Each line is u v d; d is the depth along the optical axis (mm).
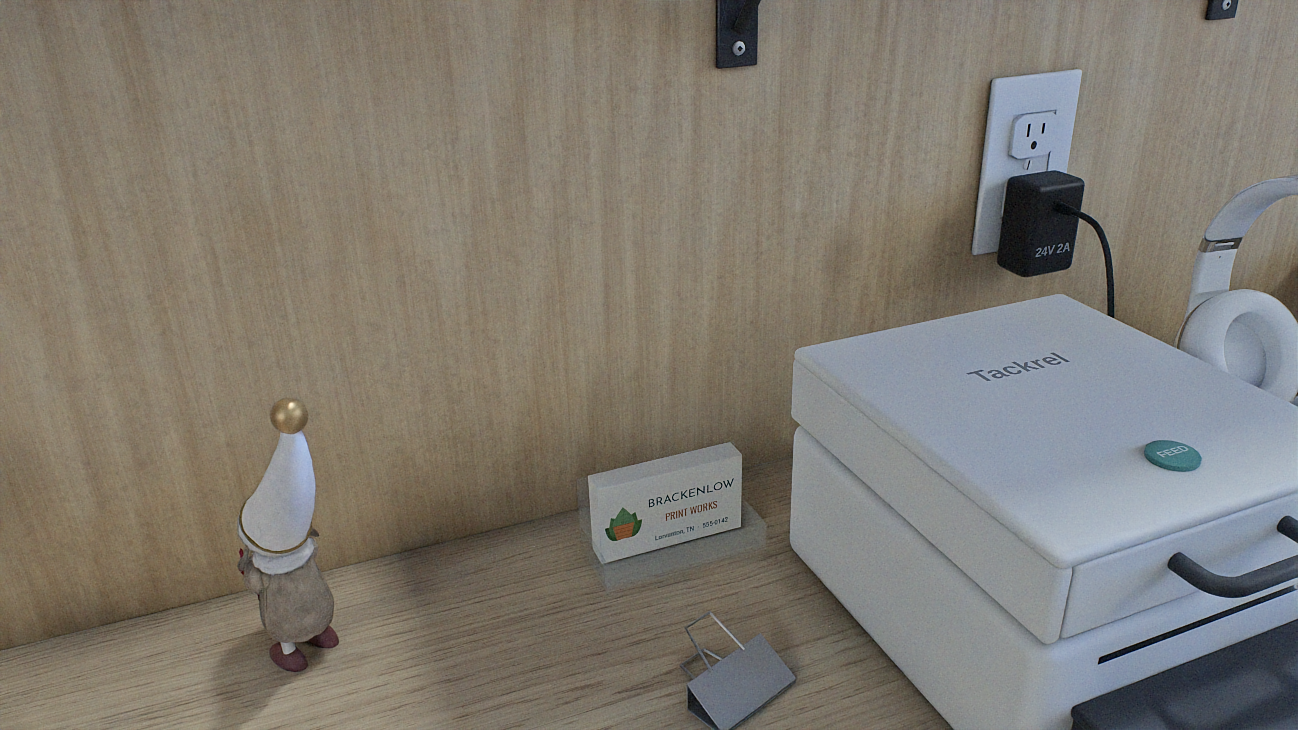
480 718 473
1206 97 687
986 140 627
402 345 542
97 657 518
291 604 487
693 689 466
